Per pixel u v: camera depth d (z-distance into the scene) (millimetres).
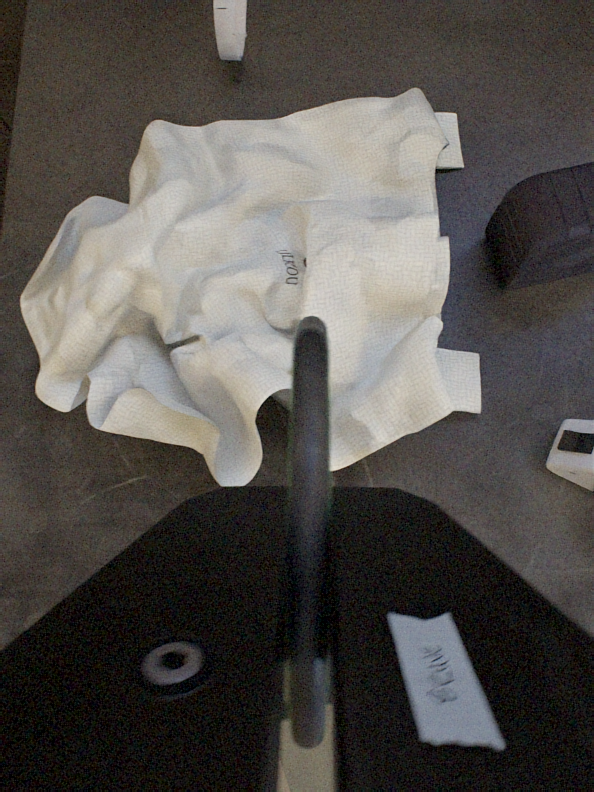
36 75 484
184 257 416
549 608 73
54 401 414
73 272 410
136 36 490
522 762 53
